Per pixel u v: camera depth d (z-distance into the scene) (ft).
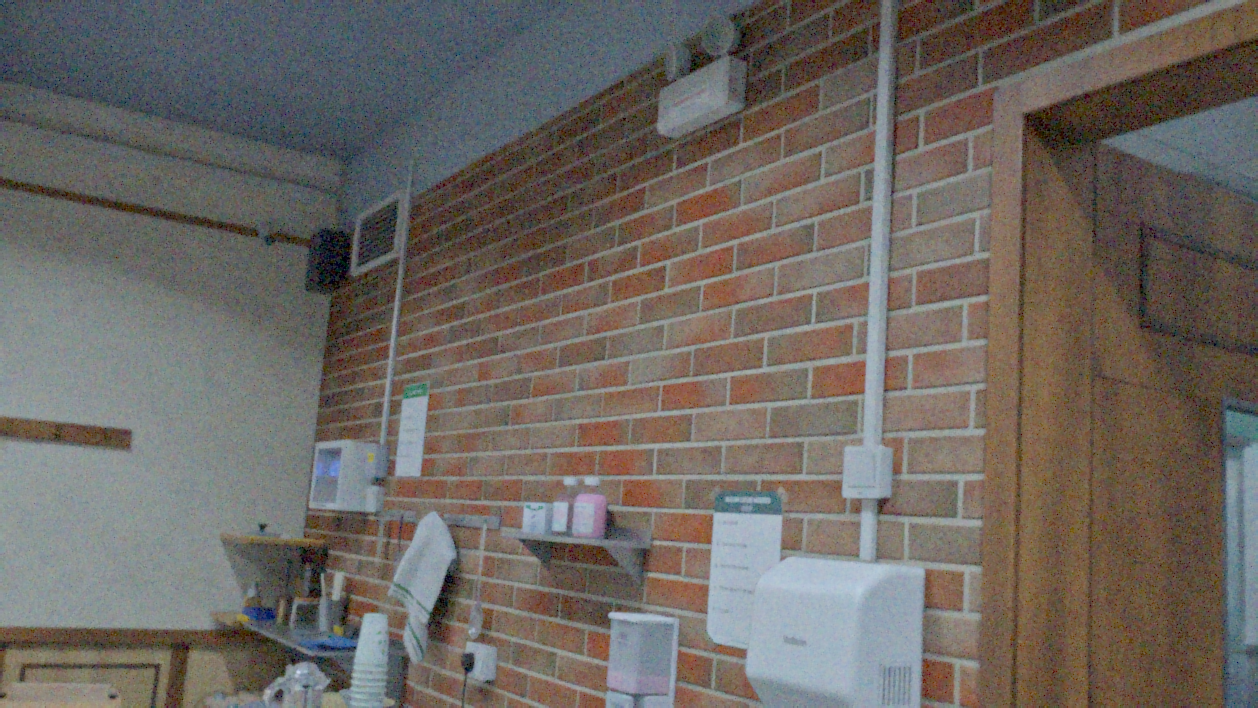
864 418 6.323
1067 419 5.655
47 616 13.413
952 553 5.730
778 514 6.905
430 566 10.812
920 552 5.911
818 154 7.083
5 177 13.589
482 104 11.902
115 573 13.848
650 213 8.702
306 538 14.969
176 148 14.681
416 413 12.210
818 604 5.782
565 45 10.397
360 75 12.688
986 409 5.615
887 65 6.577
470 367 11.201
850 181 6.792
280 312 15.215
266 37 11.844
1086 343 5.791
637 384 8.532
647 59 9.073
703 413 7.732
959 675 5.591
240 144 15.105
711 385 7.705
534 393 9.935
